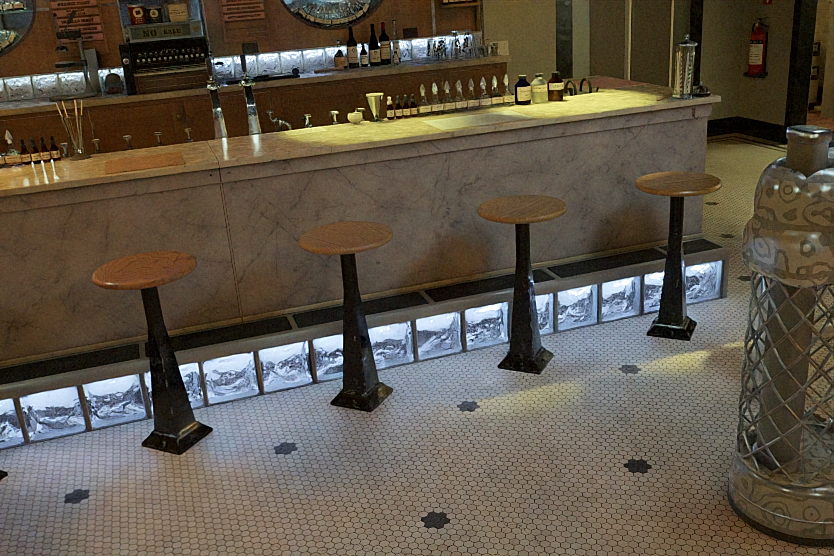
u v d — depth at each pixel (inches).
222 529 102.38
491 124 141.38
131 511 107.23
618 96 160.55
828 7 337.32
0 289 124.76
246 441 121.70
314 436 121.73
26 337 128.15
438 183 142.18
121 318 131.94
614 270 149.32
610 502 102.19
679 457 110.30
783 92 277.33
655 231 159.65
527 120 142.65
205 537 101.12
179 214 129.81
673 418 119.65
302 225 136.75
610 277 149.33
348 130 145.37
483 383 133.66
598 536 96.33
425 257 145.72
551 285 145.84
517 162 145.73
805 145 81.68
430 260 146.21
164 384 118.71
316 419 126.39
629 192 155.05
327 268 140.48
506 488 106.39
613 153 151.37
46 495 112.01
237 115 224.14
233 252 134.44
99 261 128.13
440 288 146.88
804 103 275.32
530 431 118.97
